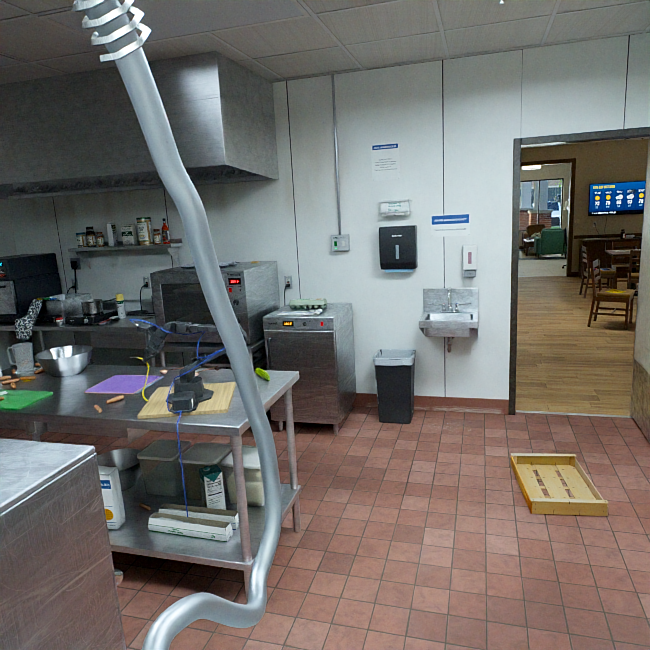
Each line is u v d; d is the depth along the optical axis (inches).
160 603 97.67
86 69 146.14
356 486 134.72
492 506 122.46
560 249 594.55
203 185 186.89
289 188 178.47
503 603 92.85
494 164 159.31
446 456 147.90
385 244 168.43
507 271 164.79
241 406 93.12
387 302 177.46
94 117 149.39
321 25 121.76
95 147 151.33
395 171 167.68
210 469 105.86
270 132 171.22
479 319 170.26
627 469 135.30
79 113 150.43
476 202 163.00
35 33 116.57
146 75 12.28
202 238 14.83
